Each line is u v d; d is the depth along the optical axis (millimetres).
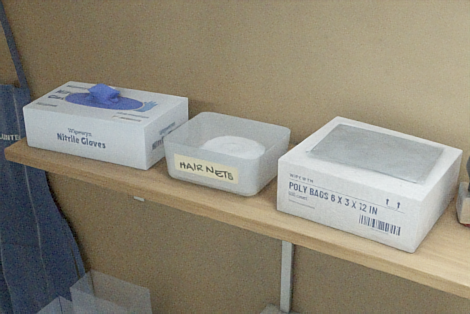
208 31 990
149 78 1087
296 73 975
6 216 1417
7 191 1380
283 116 1027
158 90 1094
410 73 903
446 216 905
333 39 919
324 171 819
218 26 978
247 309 1303
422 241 852
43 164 975
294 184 848
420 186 808
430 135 946
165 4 989
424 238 857
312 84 975
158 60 1058
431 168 848
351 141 884
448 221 895
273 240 1178
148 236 1305
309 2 898
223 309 1331
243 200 899
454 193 940
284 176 848
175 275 1335
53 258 1413
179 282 1341
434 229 876
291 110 1015
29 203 1392
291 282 1207
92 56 1107
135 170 951
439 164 859
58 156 979
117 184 932
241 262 1240
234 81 1025
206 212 892
